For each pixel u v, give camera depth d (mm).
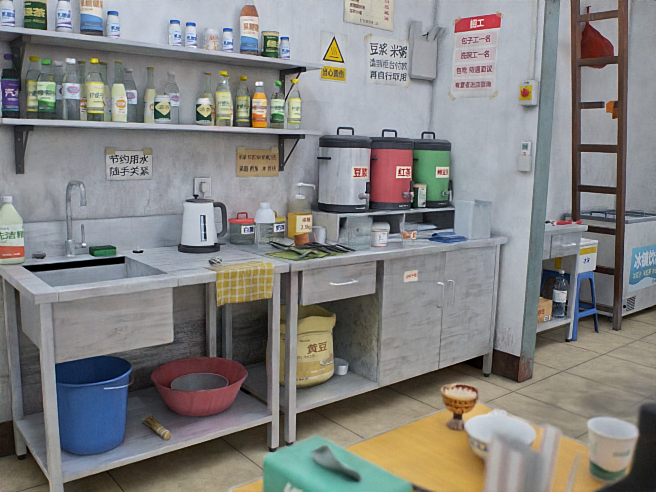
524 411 2974
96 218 2502
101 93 2269
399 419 2862
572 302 4045
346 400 3067
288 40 2891
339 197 3004
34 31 2063
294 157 3094
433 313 3026
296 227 2987
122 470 2331
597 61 4061
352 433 2708
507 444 610
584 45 4506
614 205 5361
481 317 3288
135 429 2314
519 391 3227
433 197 3397
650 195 5115
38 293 1811
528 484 601
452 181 3601
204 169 2785
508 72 3241
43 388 1898
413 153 3395
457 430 1166
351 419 2850
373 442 1111
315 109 3135
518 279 3302
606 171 5183
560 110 4593
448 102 3574
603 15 3954
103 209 2515
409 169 3229
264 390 2735
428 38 3559
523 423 1072
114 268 2448
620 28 3876
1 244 2191
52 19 2283
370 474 857
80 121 2207
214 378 2656
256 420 2433
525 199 3228
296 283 2466
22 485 2190
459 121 3524
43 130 2322
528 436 1051
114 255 2464
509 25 3210
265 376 2904
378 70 3370
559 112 4588
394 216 3286
